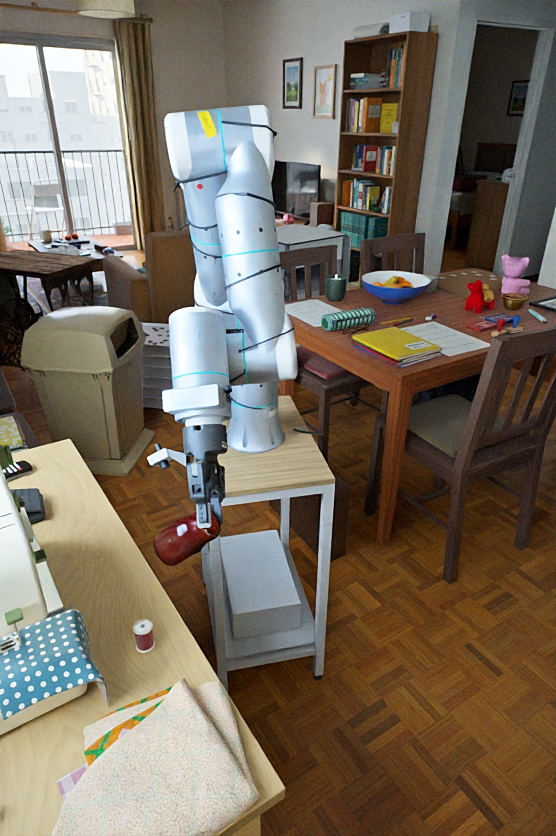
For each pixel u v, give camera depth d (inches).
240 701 63.43
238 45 246.08
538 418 74.86
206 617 73.84
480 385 65.88
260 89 240.50
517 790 55.60
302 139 225.17
